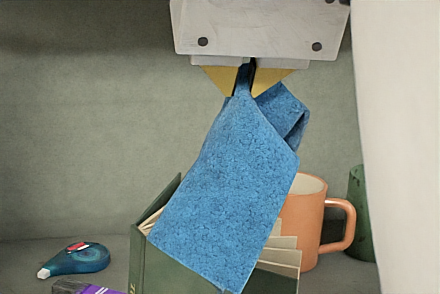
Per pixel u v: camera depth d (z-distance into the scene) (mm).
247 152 651
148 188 1262
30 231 1232
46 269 1137
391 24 110
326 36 624
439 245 102
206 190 665
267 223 650
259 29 615
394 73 109
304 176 1224
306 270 1195
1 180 1201
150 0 1186
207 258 664
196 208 667
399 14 108
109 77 1201
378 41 113
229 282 661
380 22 113
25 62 1165
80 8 1164
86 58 1185
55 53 1172
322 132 1311
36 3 1147
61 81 1185
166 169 1261
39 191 1219
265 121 656
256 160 649
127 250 1221
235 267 660
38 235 1237
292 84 1276
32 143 1198
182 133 1252
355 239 1236
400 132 108
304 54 632
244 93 661
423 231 105
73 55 1179
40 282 1128
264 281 760
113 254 1208
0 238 1223
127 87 1212
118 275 1158
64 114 1199
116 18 1181
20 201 1216
